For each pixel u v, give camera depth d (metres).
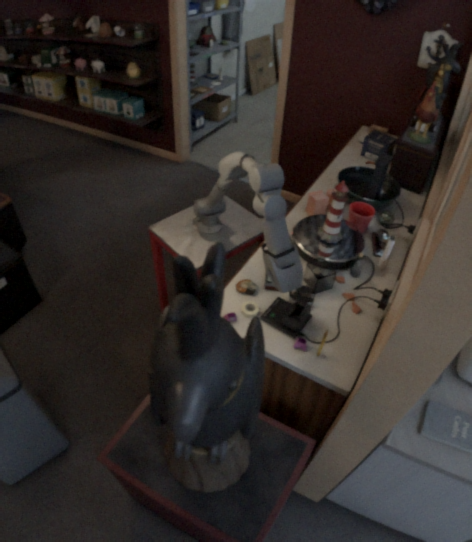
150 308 2.293
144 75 2.977
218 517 0.986
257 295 1.328
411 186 1.818
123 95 3.138
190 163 3.498
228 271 2.529
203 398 0.573
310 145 2.722
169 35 2.734
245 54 4.470
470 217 0.496
